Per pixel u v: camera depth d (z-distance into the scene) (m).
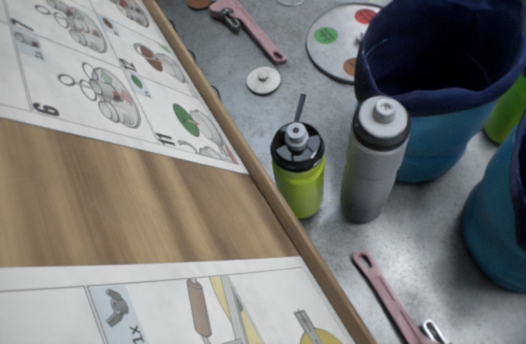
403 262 0.624
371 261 0.617
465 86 0.649
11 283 0.131
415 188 0.677
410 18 0.604
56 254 0.154
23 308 0.129
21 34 0.237
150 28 0.418
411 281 0.609
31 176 0.171
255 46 0.864
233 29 0.880
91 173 0.202
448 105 0.478
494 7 0.515
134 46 0.354
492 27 0.536
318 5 0.901
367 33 0.571
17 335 0.121
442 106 0.483
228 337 0.191
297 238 0.310
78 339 0.136
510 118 0.626
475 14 0.549
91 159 0.209
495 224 0.494
